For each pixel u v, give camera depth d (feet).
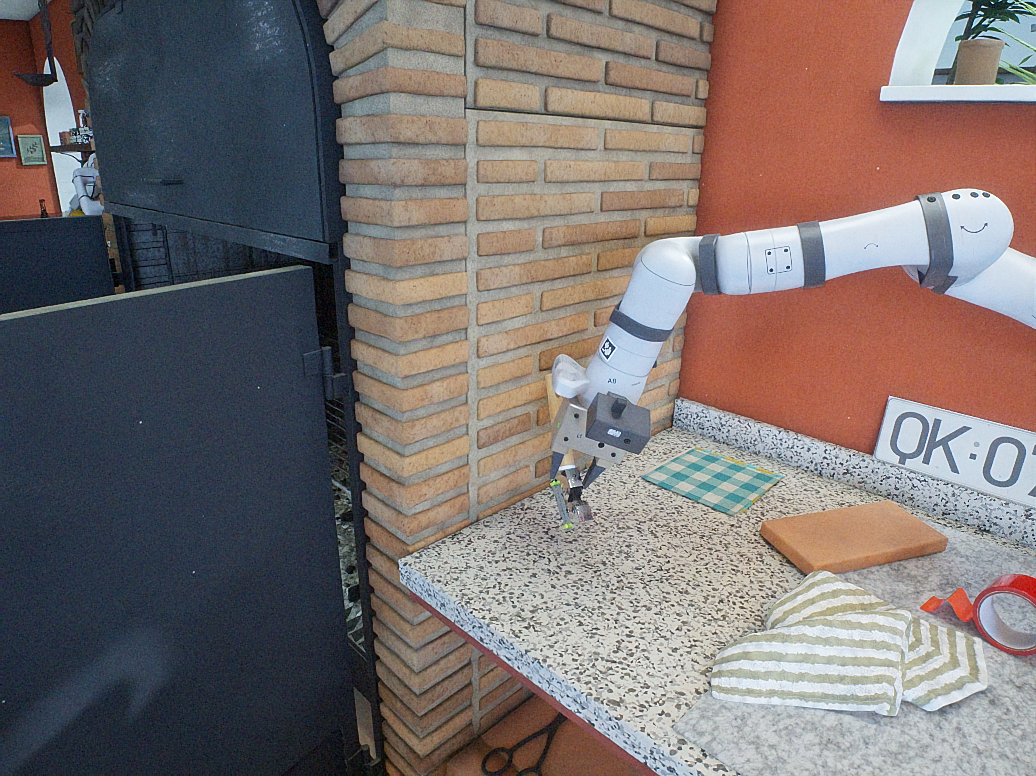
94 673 2.197
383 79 2.176
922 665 2.091
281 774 3.074
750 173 3.504
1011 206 2.701
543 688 2.237
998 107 2.646
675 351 4.023
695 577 2.677
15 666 1.970
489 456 3.037
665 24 3.119
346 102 2.387
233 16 2.718
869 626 2.104
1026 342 2.778
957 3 3.119
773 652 2.103
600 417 2.302
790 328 3.553
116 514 2.159
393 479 2.799
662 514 3.152
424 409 2.694
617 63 2.953
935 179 2.886
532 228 2.852
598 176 3.058
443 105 2.371
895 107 2.929
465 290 2.658
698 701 2.040
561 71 2.713
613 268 3.334
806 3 3.086
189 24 3.058
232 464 2.504
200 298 2.252
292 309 2.584
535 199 2.803
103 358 2.021
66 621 2.083
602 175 3.077
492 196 2.636
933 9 2.957
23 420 1.862
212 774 2.721
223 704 2.700
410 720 3.227
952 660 2.182
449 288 2.594
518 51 2.523
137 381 2.128
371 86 2.233
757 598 2.549
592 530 3.009
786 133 3.315
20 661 1.980
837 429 3.494
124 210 4.526
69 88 13.226
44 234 4.679
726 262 2.302
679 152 3.502
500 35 2.471
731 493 3.329
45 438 1.924
